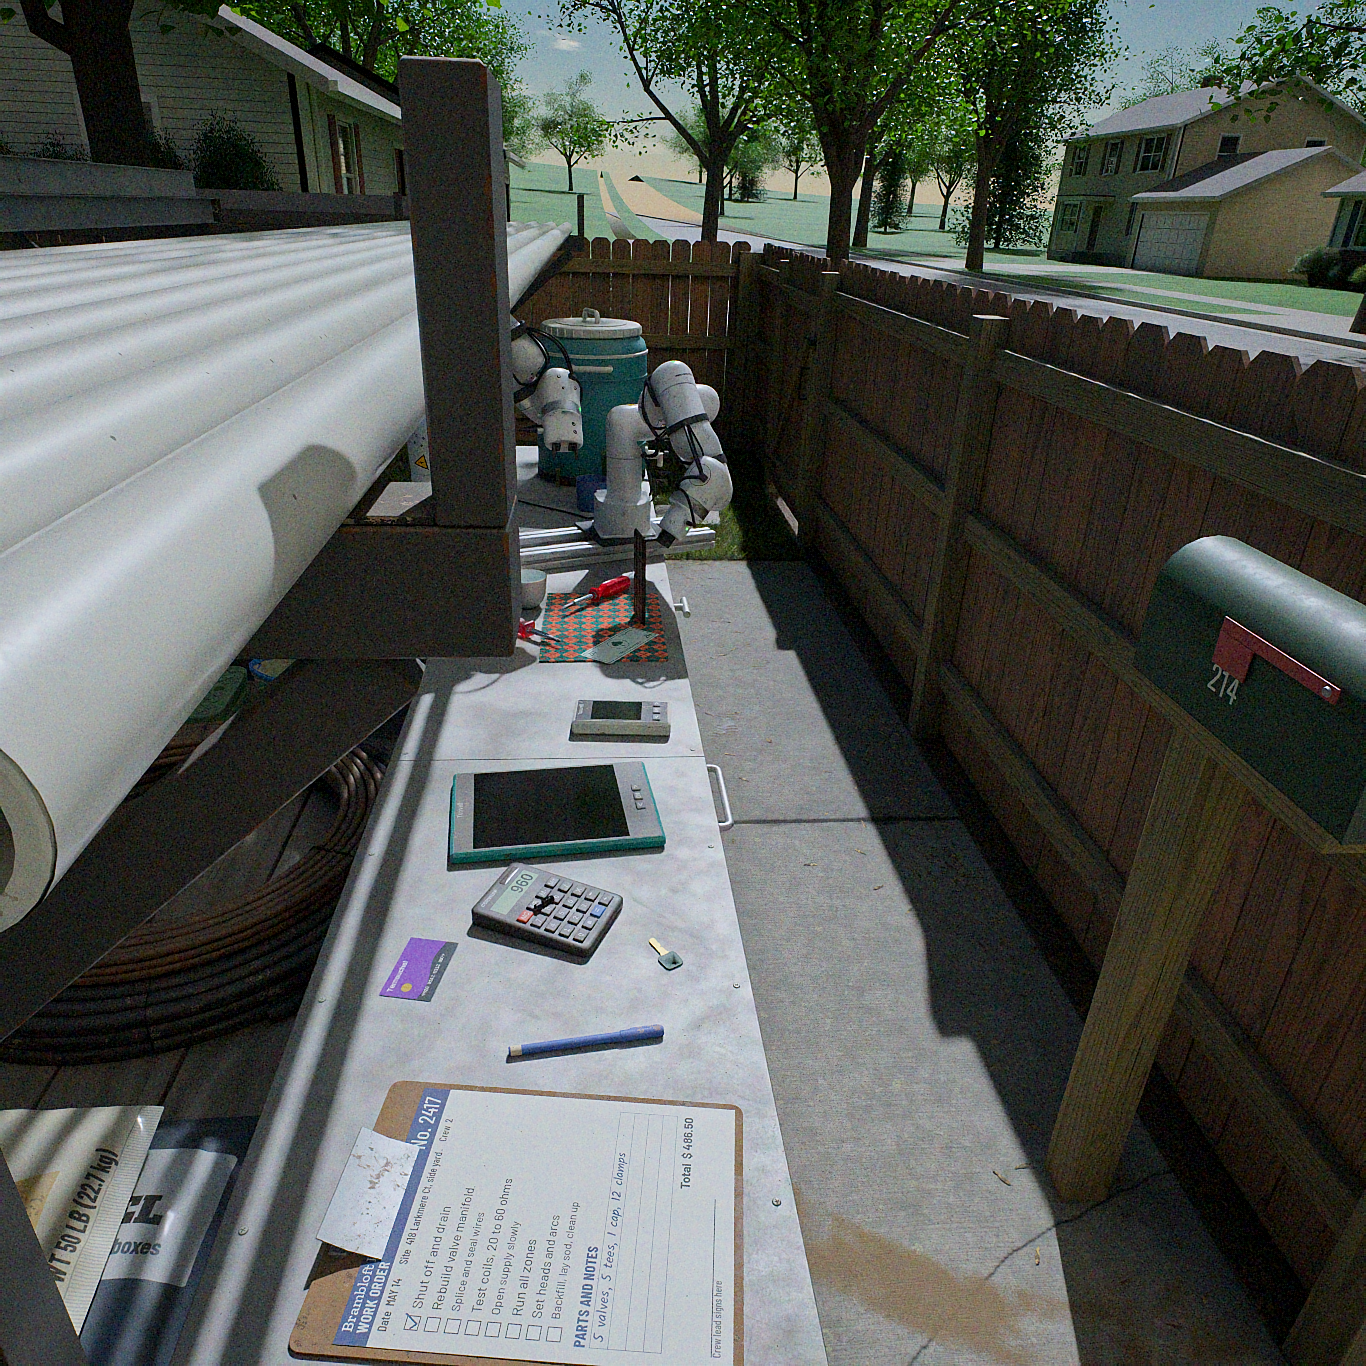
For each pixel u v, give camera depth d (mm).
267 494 182
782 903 2615
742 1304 697
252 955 1607
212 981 1549
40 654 111
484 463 255
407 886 1113
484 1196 765
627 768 1333
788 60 13668
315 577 265
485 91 218
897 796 3117
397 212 2726
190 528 153
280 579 179
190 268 622
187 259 831
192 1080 1482
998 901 2653
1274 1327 1648
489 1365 655
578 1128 824
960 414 3013
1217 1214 1833
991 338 2865
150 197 2330
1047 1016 2274
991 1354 1592
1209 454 1875
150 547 142
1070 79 35725
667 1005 960
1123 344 2246
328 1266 712
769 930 2515
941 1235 1776
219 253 909
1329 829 1113
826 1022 2235
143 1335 1076
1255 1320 1656
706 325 7181
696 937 1051
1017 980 2379
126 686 121
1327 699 1107
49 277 620
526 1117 833
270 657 274
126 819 307
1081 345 2441
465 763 1361
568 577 2056
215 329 396
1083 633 2363
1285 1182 1735
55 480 192
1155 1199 1856
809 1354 671
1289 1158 1669
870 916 2578
